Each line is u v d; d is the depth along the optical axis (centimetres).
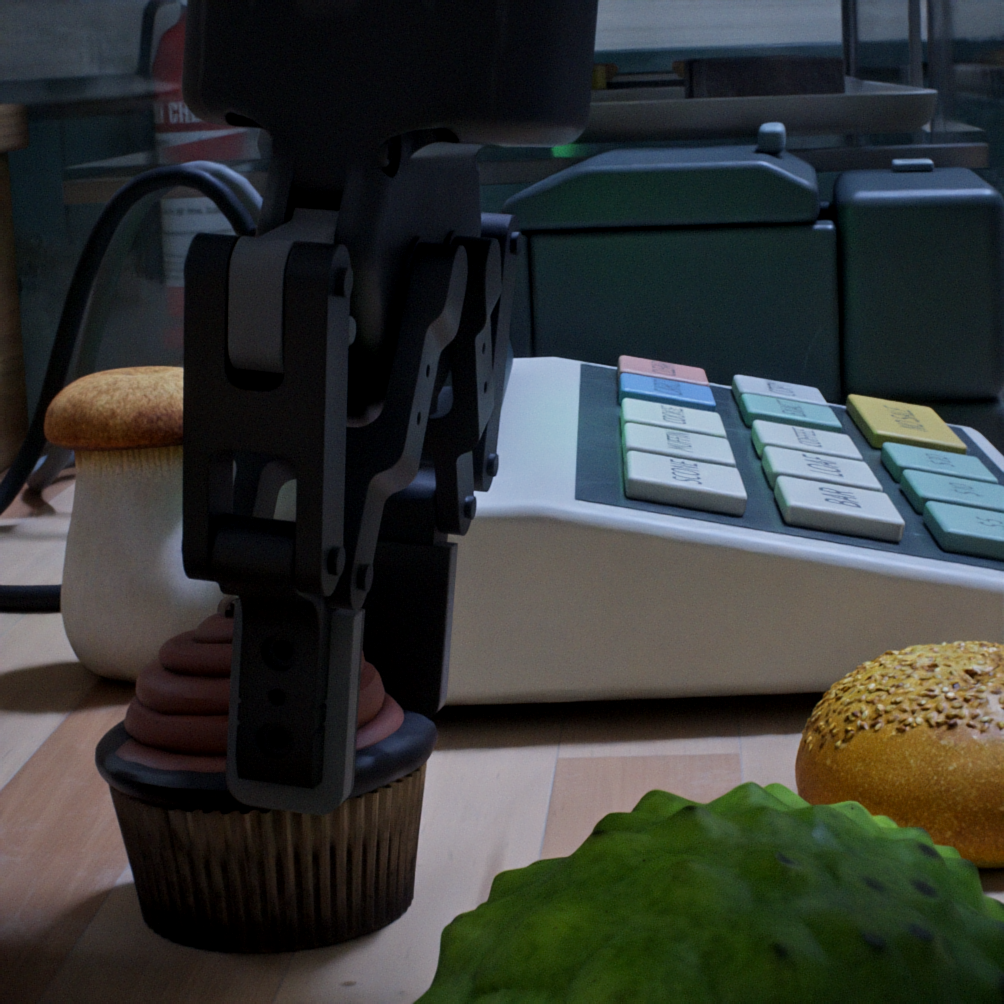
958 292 82.5
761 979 30.6
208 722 43.0
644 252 83.5
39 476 89.9
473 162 45.4
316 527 37.9
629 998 30.2
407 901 45.3
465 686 57.0
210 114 41.1
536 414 69.4
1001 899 44.5
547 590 56.5
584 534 56.2
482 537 56.3
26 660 66.1
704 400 73.1
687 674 56.8
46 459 89.3
